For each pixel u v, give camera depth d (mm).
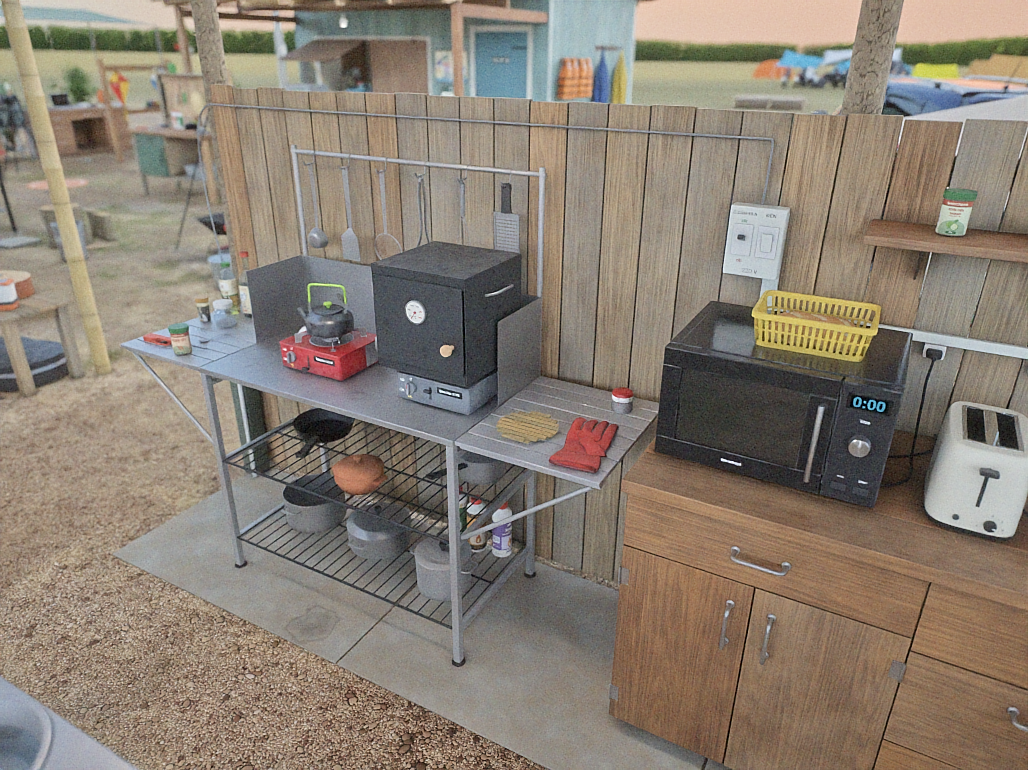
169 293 5880
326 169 2636
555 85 11049
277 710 2193
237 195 2905
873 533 1556
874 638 1607
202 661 2365
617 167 2111
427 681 2293
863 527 1575
